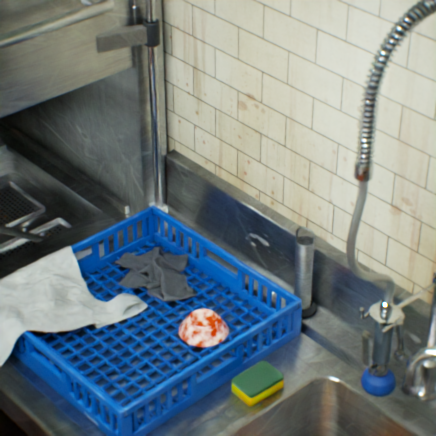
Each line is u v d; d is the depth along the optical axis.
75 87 2.486
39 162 3.056
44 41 2.374
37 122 3.049
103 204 2.890
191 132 2.690
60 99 2.903
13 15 2.294
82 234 2.782
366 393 2.322
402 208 2.233
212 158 2.666
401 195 2.220
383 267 2.347
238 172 2.608
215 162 2.663
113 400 2.291
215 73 2.526
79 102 2.835
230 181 2.647
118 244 2.676
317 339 2.449
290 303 2.404
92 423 2.254
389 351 2.086
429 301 2.281
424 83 2.059
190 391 2.273
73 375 2.231
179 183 2.764
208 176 2.678
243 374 2.322
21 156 3.090
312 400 2.387
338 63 2.210
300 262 2.415
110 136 2.785
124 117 2.700
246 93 2.469
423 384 2.264
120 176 2.825
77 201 3.035
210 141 2.645
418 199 2.188
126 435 2.182
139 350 2.431
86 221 2.828
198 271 2.639
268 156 2.497
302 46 2.270
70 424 2.225
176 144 2.760
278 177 2.499
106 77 2.690
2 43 2.224
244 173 2.591
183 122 2.700
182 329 2.450
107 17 2.462
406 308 2.298
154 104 2.617
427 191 2.161
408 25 1.692
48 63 2.406
